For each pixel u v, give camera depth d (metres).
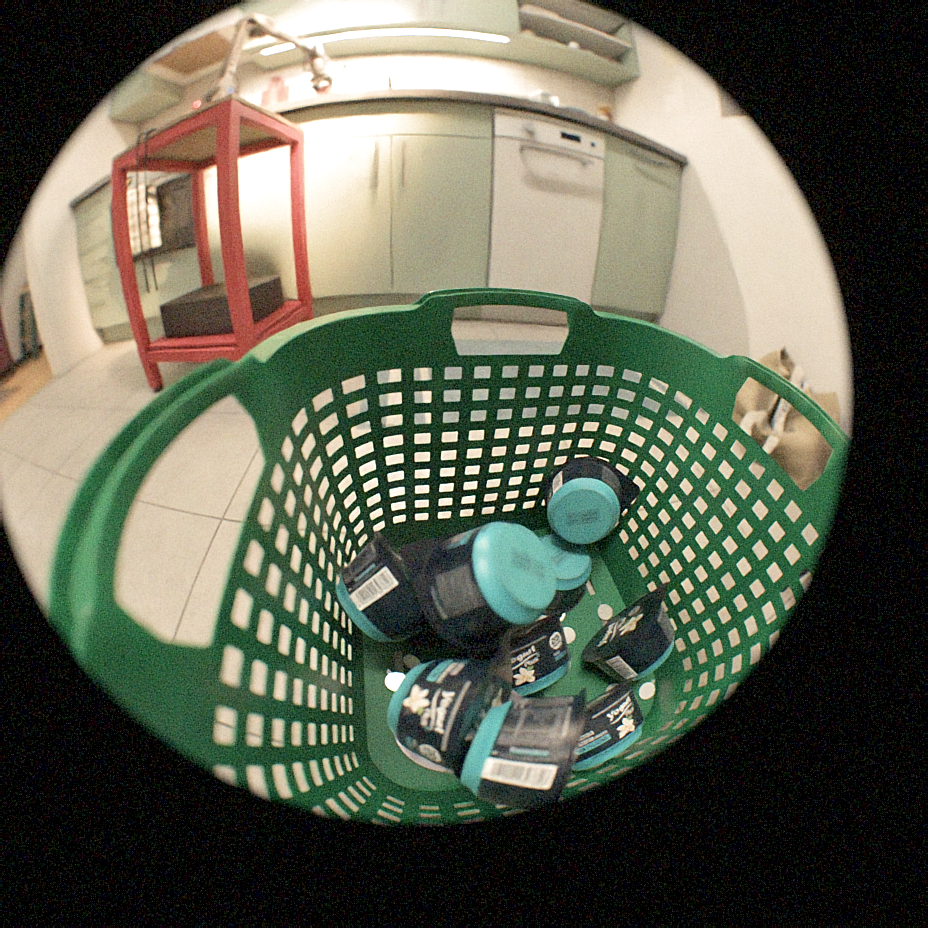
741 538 0.154
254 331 0.652
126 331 1.202
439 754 0.098
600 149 0.803
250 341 0.639
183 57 0.570
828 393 0.311
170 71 0.632
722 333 0.806
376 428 0.302
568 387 0.310
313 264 1.069
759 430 0.478
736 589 0.140
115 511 0.063
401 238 1.033
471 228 1.014
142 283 1.029
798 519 0.099
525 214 0.971
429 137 0.838
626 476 0.314
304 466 0.222
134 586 0.266
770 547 0.119
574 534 0.295
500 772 0.074
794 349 0.467
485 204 0.967
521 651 0.195
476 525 0.388
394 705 0.138
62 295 0.827
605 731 0.108
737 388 0.184
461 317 1.256
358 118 0.789
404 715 0.126
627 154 0.807
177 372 0.859
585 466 0.323
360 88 1.073
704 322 0.900
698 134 0.599
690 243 0.892
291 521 0.179
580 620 0.279
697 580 0.190
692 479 0.230
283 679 0.221
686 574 0.207
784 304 0.484
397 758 0.153
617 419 0.320
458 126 0.813
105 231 0.856
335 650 0.189
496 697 0.146
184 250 0.985
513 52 0.869
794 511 0.305
